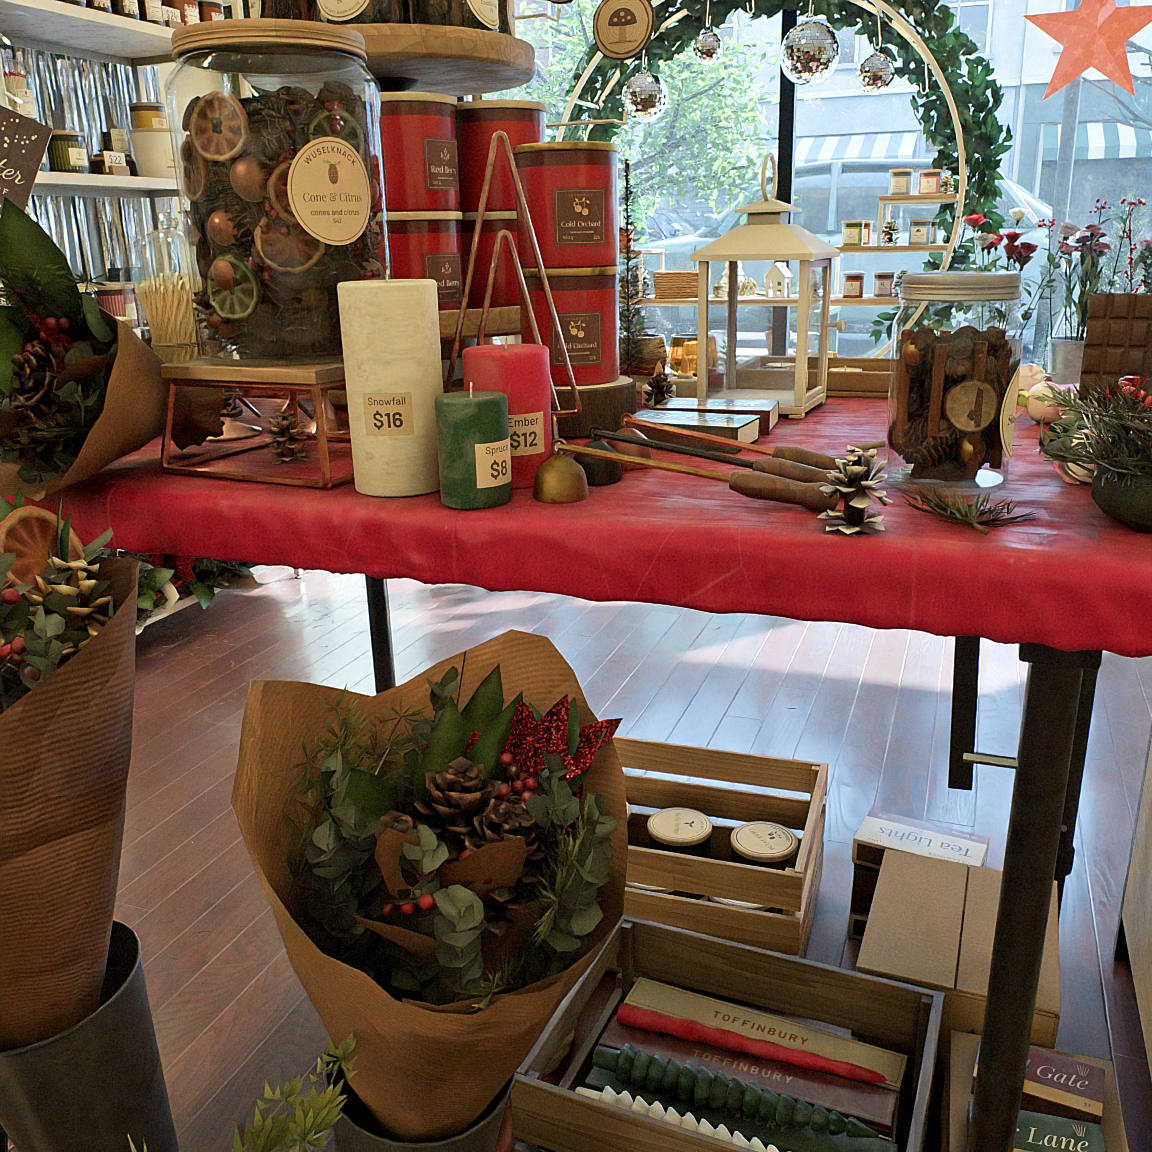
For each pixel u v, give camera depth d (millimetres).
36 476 777
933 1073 973
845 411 1067
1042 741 666
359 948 608
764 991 1129
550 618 2637
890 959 1100
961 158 3115
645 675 2279
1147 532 617
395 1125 654
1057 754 666
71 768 575
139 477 835
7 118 1820
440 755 642
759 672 2279
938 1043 1022
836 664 2311
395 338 714
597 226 917
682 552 650
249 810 589
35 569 658
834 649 2395
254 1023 1280
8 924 587
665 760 1549
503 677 714
